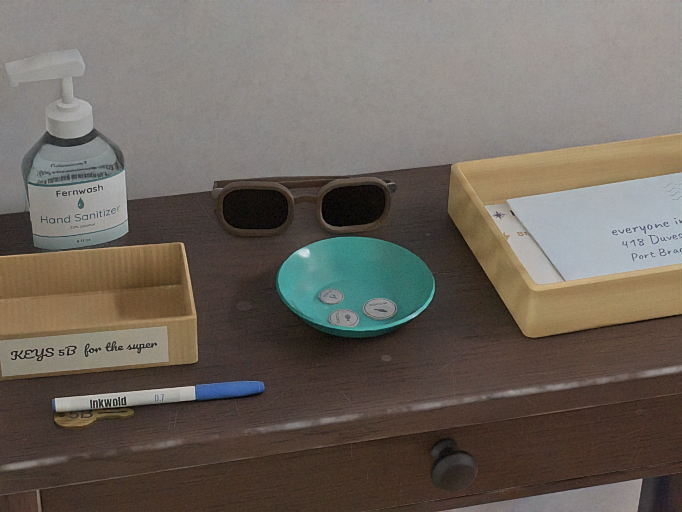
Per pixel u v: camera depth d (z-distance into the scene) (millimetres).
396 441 1111
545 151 1229
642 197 1236
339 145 1286
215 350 1087
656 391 1091
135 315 1112
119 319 1107
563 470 1170
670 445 1184
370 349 1092
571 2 1264
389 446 1112
